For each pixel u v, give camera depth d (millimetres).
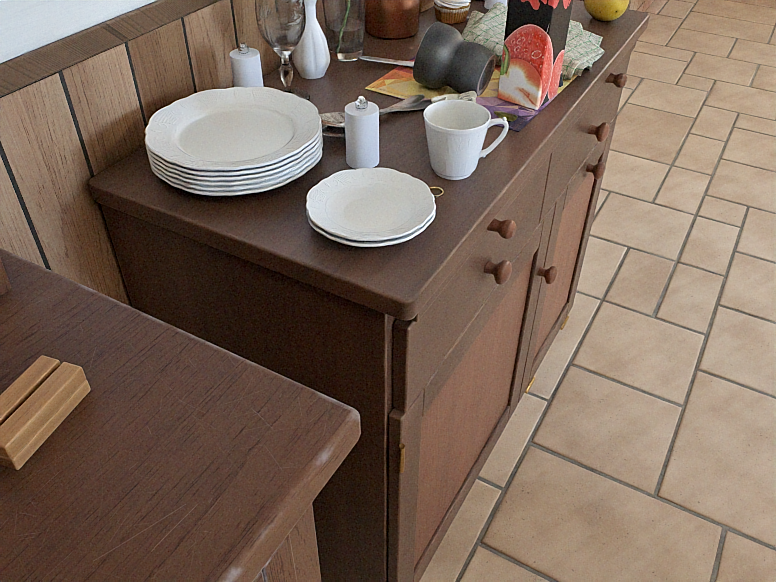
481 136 820
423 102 1007
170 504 423
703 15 3666
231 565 395
